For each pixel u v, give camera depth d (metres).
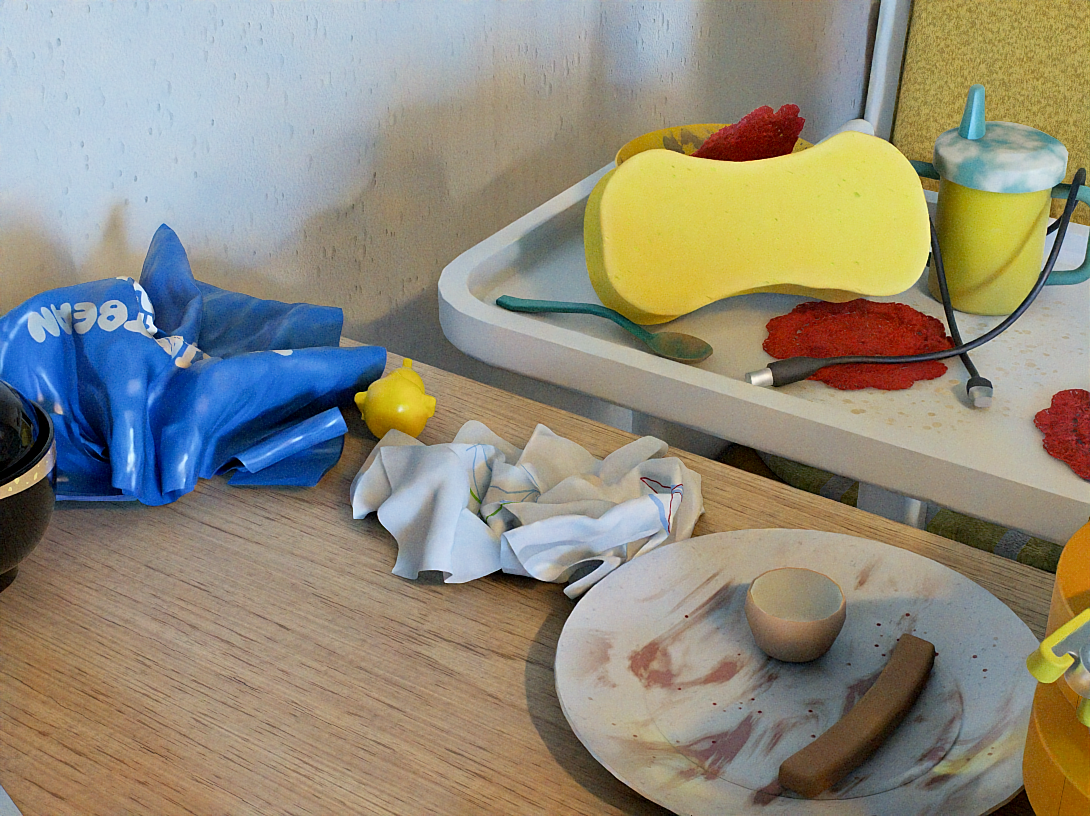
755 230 0.932
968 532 1.098
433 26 1.271
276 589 0.774
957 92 1.259
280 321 0.949
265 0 1.115
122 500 0.820
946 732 0.680
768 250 0.933
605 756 0.651
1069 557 0.551
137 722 0.696
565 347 0.916
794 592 0.735
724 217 0.930
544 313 0.987
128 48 1.029
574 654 0.706
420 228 1.329
